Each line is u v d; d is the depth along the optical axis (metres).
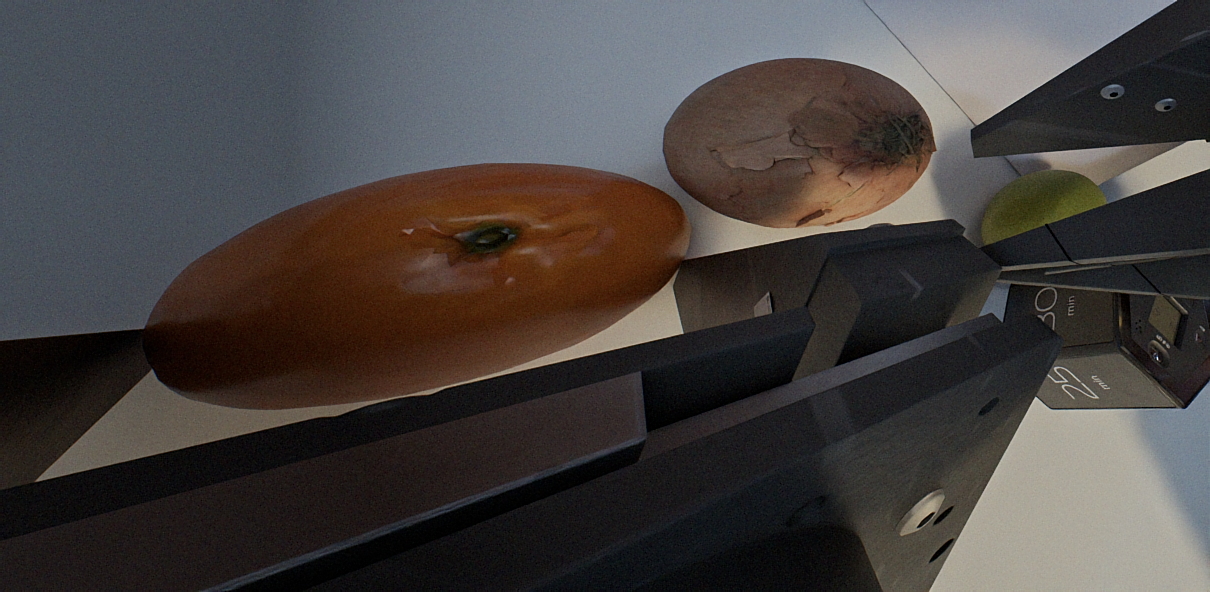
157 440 0.069
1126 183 0.331
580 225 0.082
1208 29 0.092
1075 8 0.238
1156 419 0.212
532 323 0.077
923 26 0.245
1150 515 0.179
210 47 0.093
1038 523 0.148
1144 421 0.206
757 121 0.108
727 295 0.088
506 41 0.128
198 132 0.086
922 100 0.233
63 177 0.075
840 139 0.116
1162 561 0.170
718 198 0.110
